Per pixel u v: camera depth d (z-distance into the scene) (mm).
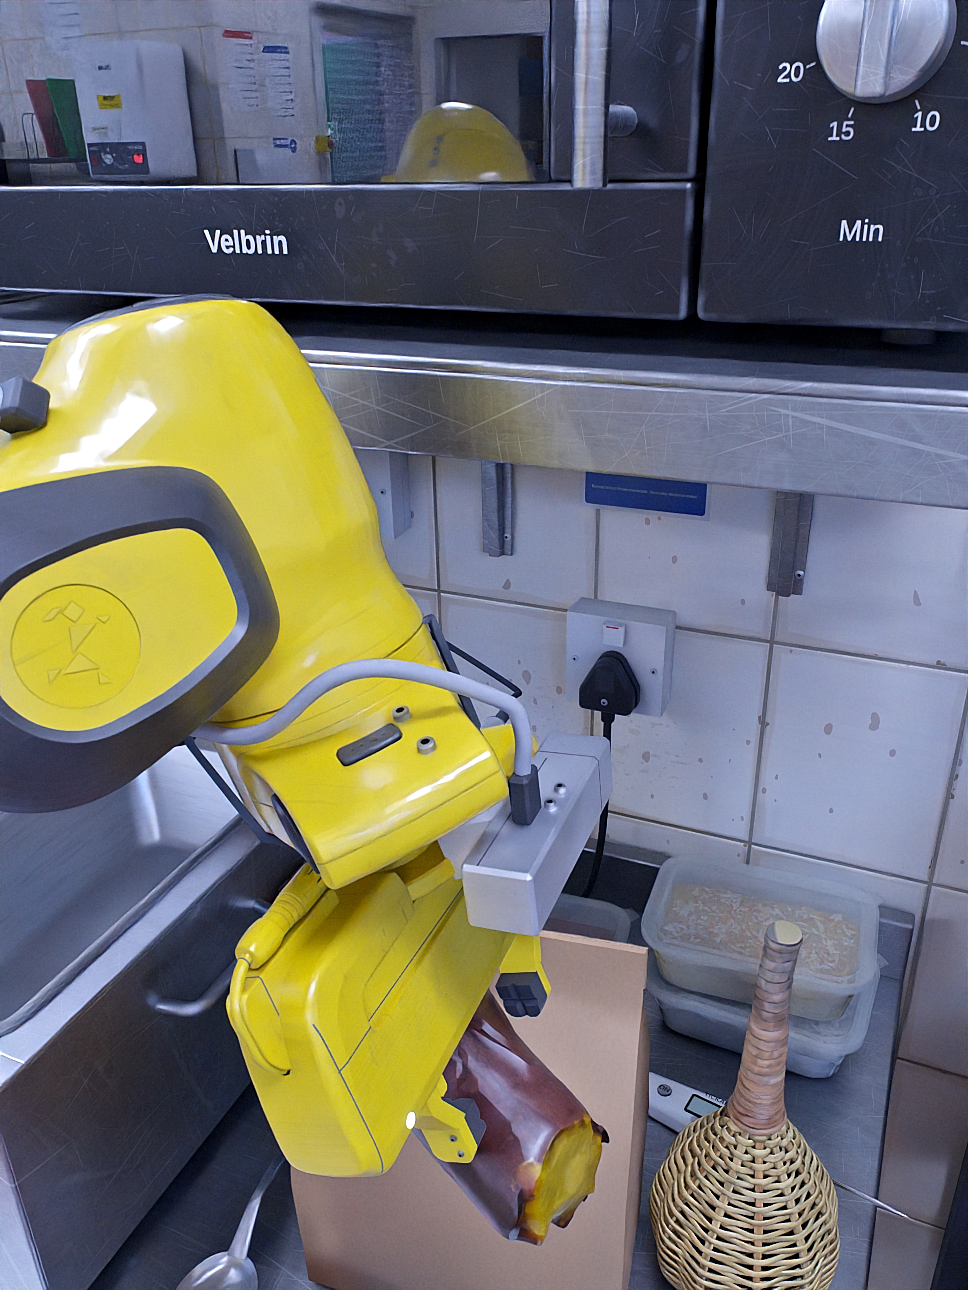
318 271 447
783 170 360
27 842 817
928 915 922
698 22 353
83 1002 629
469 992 401
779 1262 623
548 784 378
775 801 937
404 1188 618
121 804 907
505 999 471
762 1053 604
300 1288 685
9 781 280
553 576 936
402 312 526
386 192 421
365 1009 352
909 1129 1024
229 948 760
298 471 334
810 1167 647
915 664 838
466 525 950
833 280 368
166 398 314
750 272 378
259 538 328
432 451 432
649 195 381
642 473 400
